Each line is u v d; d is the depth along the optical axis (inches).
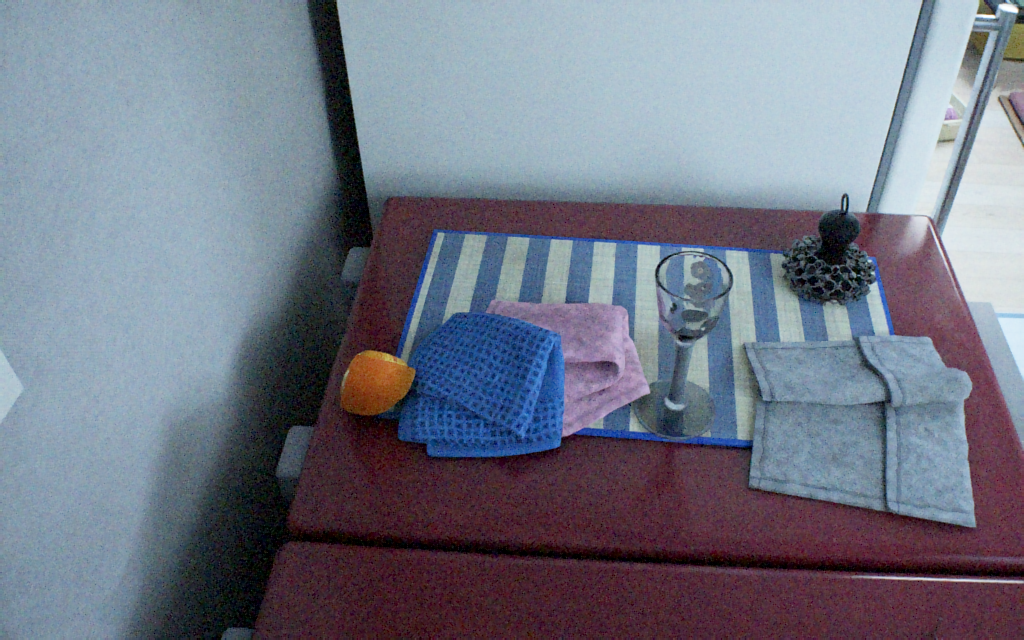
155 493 28.58
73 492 23.74
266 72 36.87
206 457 32.54
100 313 24.86
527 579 27.20
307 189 43.11
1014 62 129.20
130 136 26.05
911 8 37.29
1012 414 32.40
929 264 37.29
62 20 22.17
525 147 43.70
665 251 37.93
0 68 19.84
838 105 40.73
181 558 30.63
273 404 39.58
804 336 34.16
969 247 98.37
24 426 21.45
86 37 23.34
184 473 30.71
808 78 39.96
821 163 42.90
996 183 107.08
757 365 32.60
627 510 28.91
